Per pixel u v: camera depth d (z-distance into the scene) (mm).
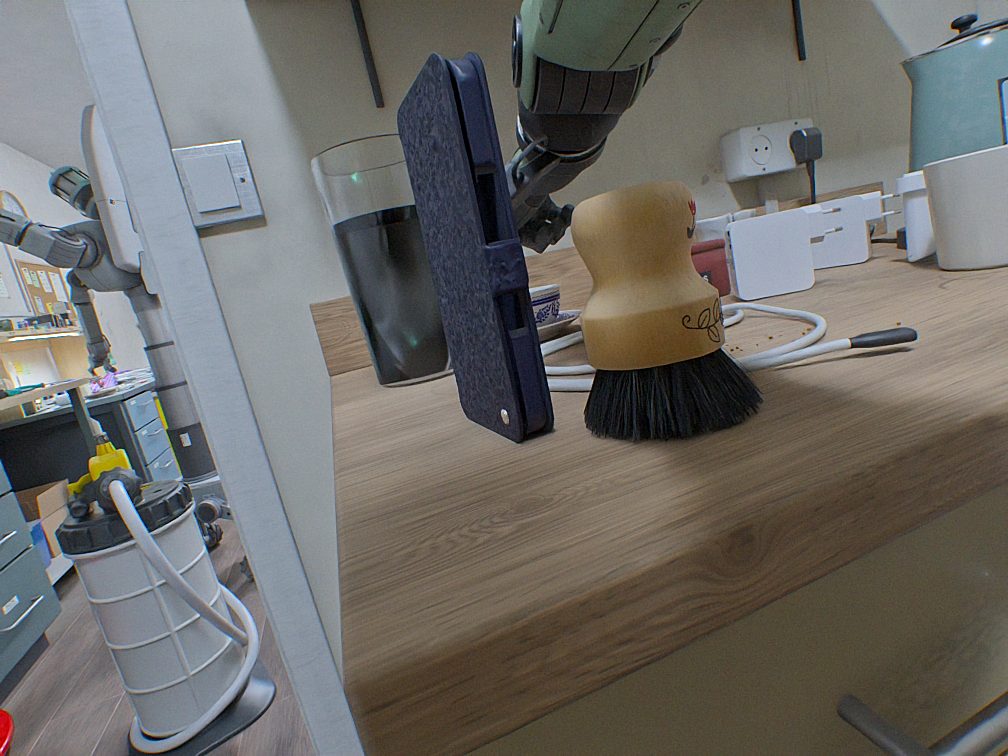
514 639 125
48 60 2734
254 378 621
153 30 554
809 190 861
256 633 1404
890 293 396
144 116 548
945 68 561
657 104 755
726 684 183
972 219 400
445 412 335
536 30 260
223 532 2638
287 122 605
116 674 1644
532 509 176
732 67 790
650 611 137
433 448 267
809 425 193
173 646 1246
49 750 1368
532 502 182
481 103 219
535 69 290
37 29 2461
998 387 188
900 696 216
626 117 742
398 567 158
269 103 597
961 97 553
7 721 1126
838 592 197
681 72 763
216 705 1273
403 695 117
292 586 646
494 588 137
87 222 1845
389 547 172
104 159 1810
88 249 1814
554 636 128
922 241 502
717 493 159
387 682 116
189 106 572
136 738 1270
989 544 225
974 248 405
